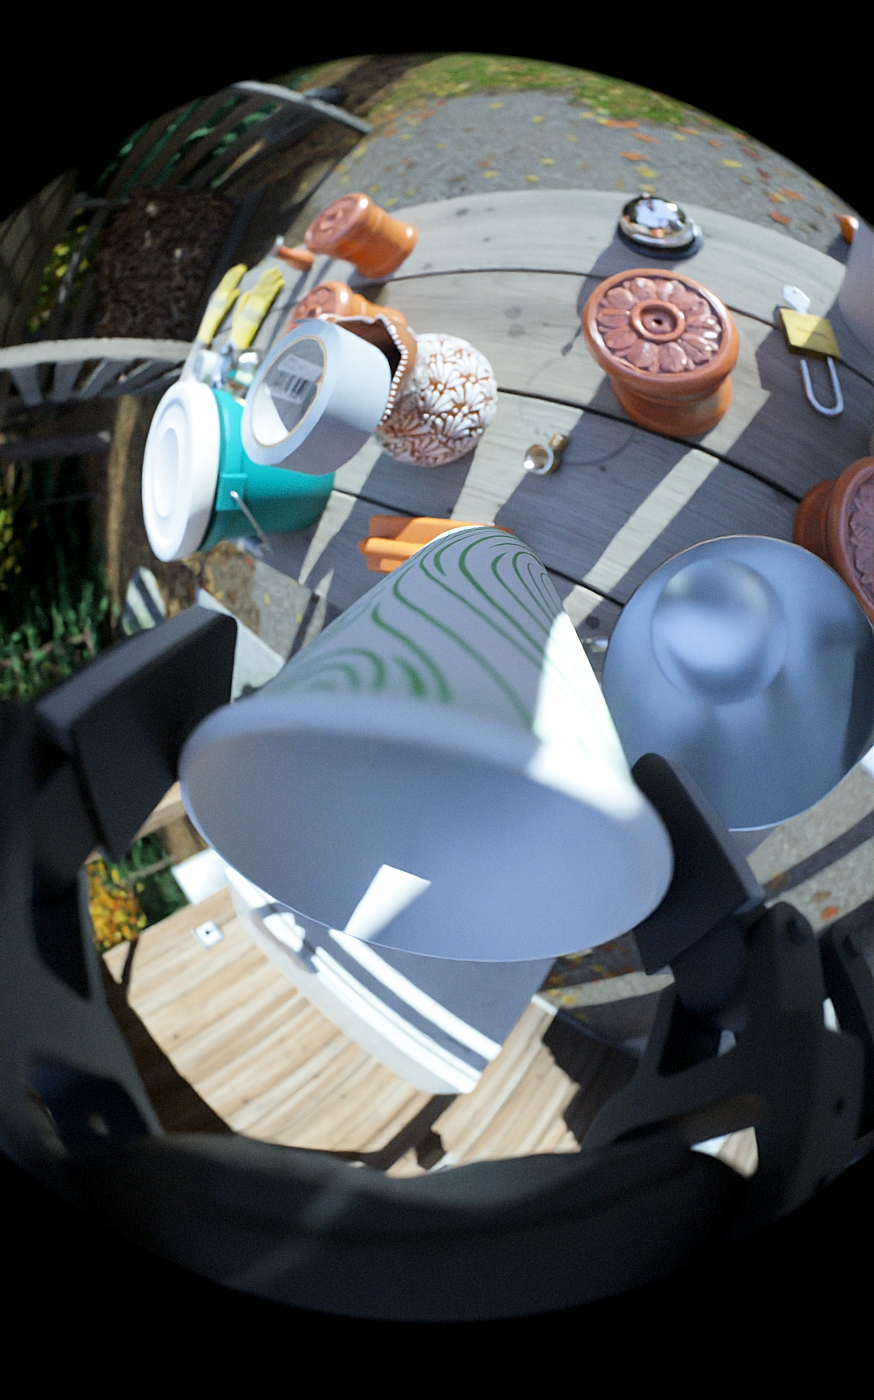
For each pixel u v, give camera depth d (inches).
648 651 10.93
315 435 7.67
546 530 12.58
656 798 2.43
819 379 4.98
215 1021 46.71
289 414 9.62
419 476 14.77
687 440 8.80
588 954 55.98
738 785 6.88
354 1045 51.24
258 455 8.66
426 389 9.34
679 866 1.97
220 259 57.68
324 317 8.45
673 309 4.86
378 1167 29.81
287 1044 48.00
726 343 4.59
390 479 15.62
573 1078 50.10
